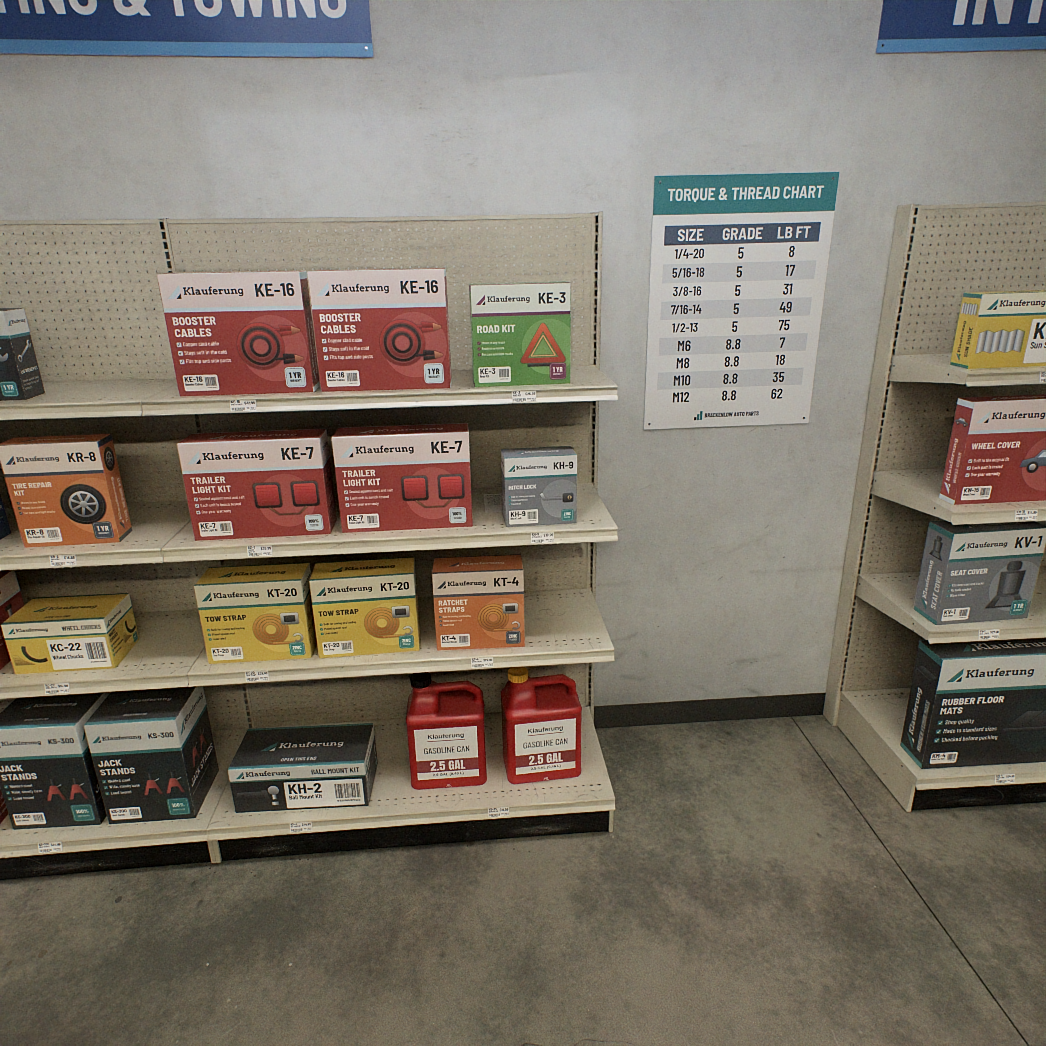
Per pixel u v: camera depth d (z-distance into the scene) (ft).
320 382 6.345
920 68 7.047
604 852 7.433
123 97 6.626
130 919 6.826
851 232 7.508
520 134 6.965
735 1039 5.691
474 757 7.516
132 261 6.868
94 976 6.307
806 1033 5.728
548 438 7.755
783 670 9.268
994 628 7.361
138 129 6.717
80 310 6.991
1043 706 7.610
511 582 6.924
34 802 7.133
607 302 7.553
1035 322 6.676
